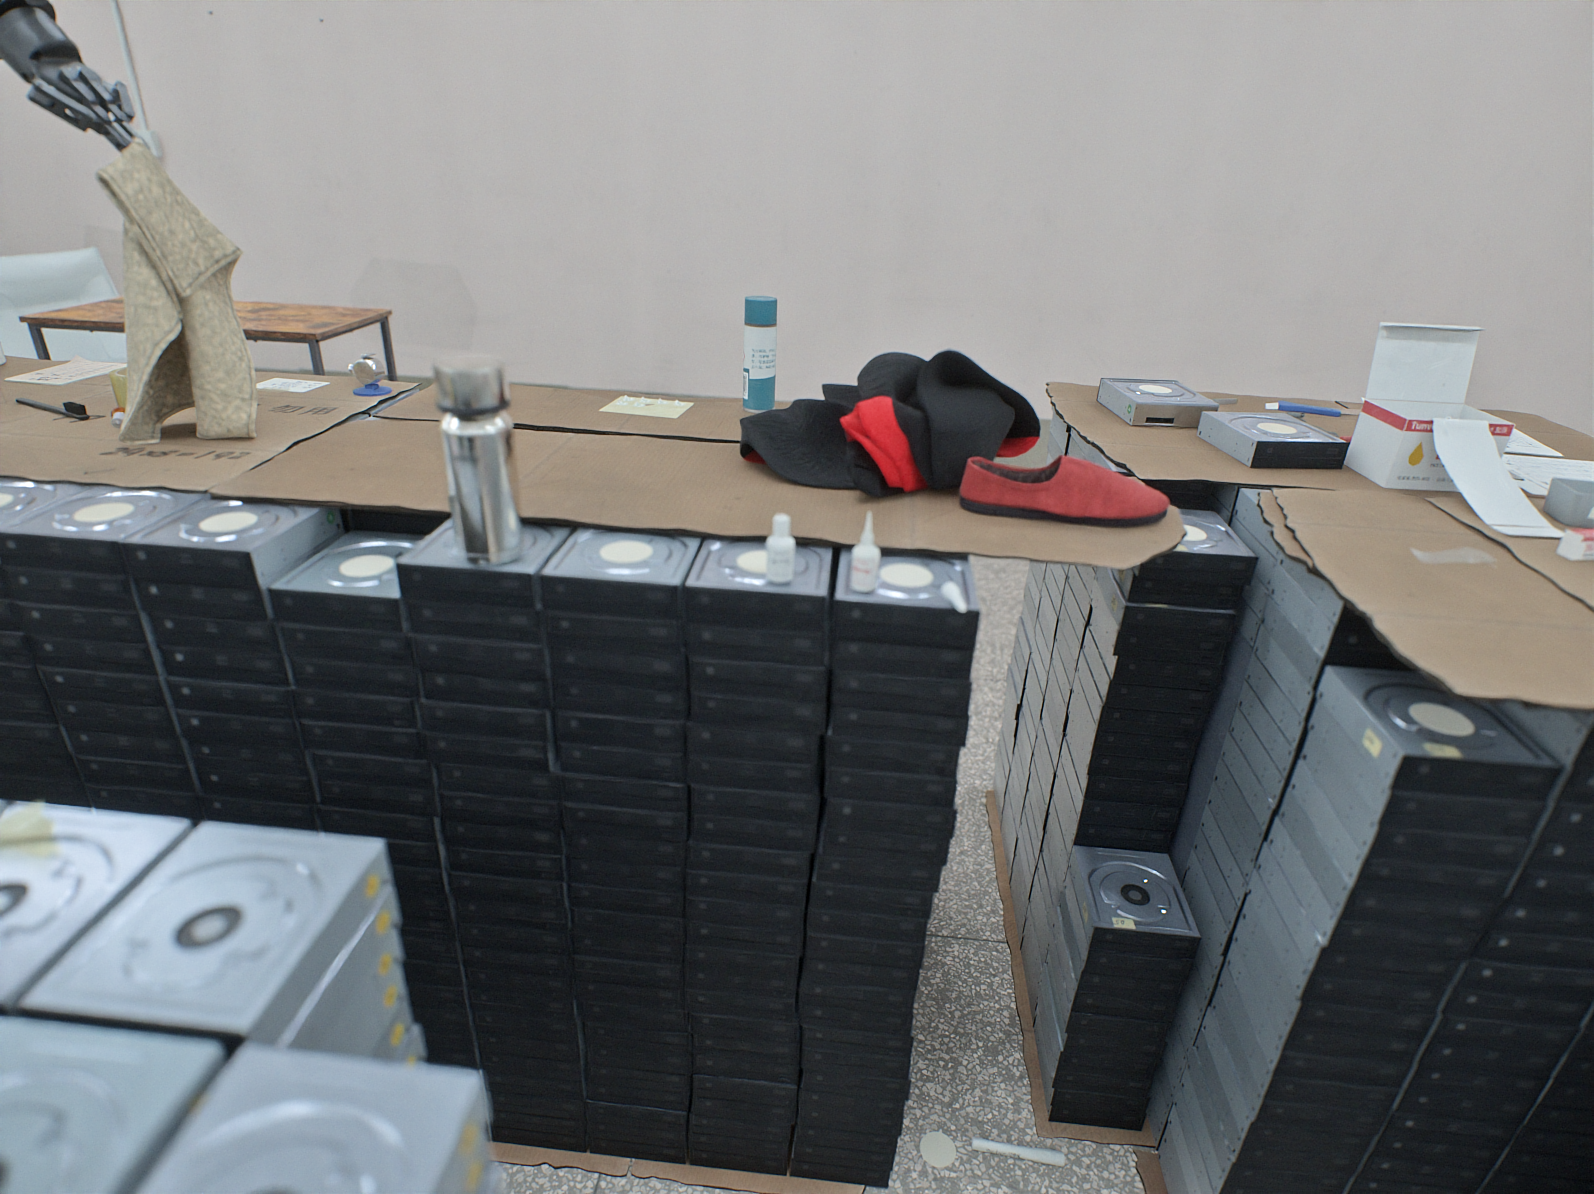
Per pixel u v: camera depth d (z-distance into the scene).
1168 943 1.247
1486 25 2.832
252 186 3.375
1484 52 2.863
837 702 0.960
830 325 3.415
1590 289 3.133
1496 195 3.034
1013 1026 1.595
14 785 1.122
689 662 0.954
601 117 3.170
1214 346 3.326
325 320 2.445
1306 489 1.247
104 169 1.049
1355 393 3.355
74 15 3.172
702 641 0.941
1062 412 1.593
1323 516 1.148
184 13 3.139
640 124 3.169
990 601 3.126
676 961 1.155
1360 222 3.106
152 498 1.070
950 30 2.965
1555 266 3.111
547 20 3.054
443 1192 0.479
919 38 2.983
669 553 0.985
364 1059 0.698
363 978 0.671
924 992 1.652
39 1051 0.519
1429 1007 0.984
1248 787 1.172
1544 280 3.133
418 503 1.056
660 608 0.927
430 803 1.071
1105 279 3.258
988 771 2.258
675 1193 1.316
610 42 3.066
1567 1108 1.032
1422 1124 1.065
